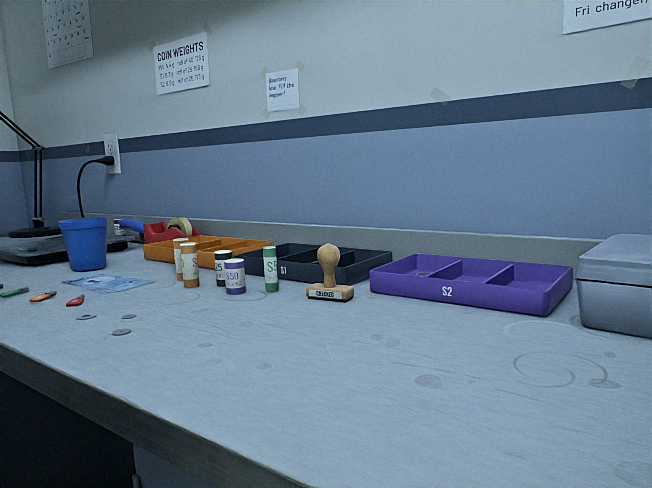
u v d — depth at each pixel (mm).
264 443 329
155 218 1332
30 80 1684
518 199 772
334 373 434
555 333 508
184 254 758
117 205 1474
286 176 1054
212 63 1137
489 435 327
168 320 608
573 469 289
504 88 759
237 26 1073
